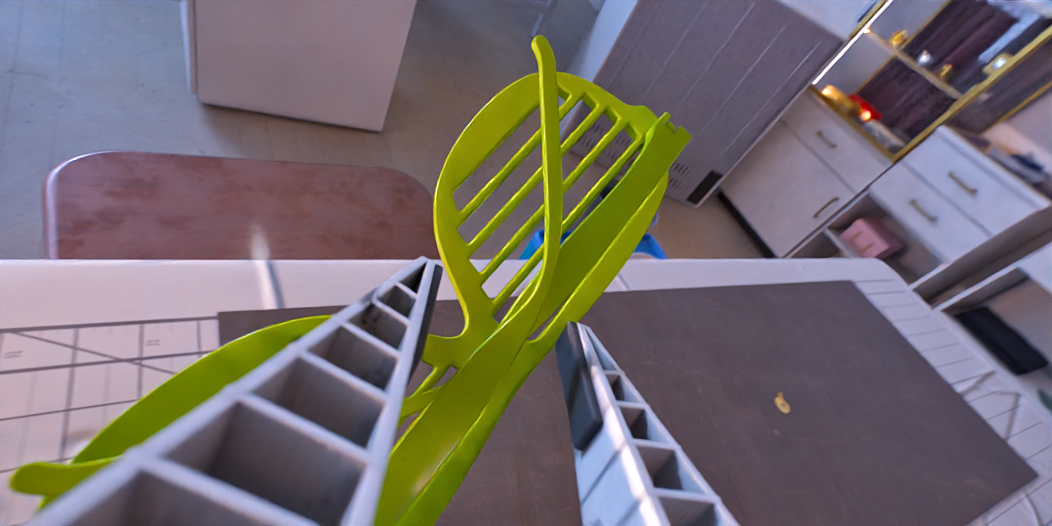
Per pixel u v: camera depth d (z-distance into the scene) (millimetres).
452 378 86
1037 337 2375
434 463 81
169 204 617
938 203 2259
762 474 445
